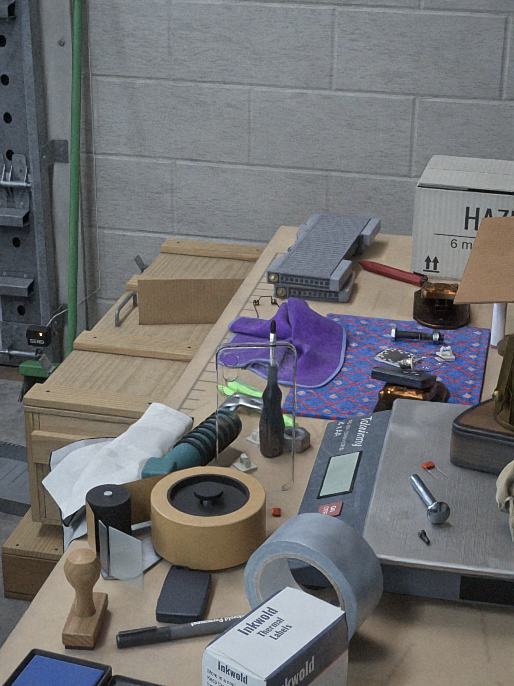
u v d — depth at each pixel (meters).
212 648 0.916
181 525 1.159
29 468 2.508
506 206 1.794
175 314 2.803
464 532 1.142
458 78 3.050
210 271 3.108
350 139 3.169
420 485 1.194
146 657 1.070
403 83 3.085
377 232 1.974
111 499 1.191
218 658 0.907
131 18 3.170
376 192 3.208
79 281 3.474
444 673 1.055
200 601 1.123
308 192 3.248
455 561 1.101
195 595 1.131
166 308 2.796
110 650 1.078
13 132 3.293
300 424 1.450
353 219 1.984
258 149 3.233
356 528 1.169
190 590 1.138
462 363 1.591
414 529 1.146
